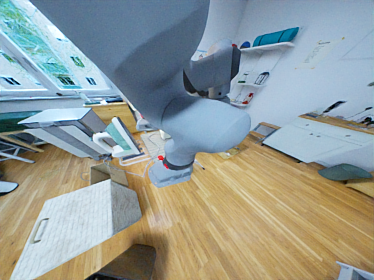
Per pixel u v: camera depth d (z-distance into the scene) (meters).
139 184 1.130
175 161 0.271
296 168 1.439
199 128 0.112
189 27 0.053
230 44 0.255
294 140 1.412
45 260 0.360
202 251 0.720
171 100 0.137
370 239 0.816
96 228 0.438
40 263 0.355
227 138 0.106
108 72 0.071
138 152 0.496
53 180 1.125
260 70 1.628
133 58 0.057
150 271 0.494
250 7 1.409
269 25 1.339
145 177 1.208
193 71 0.257
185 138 0.137
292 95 1.455
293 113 1.532
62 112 0.931
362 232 0.852
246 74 1.706
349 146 1.052
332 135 1.113
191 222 0.859
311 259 0.710
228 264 0.675
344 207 1.017
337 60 1.063
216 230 0.822
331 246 0.771
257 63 1.619
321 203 1.040
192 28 0.054
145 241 0.750
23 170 1.217
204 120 0.108
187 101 0.126
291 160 1.577
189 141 0.137
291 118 1.577
